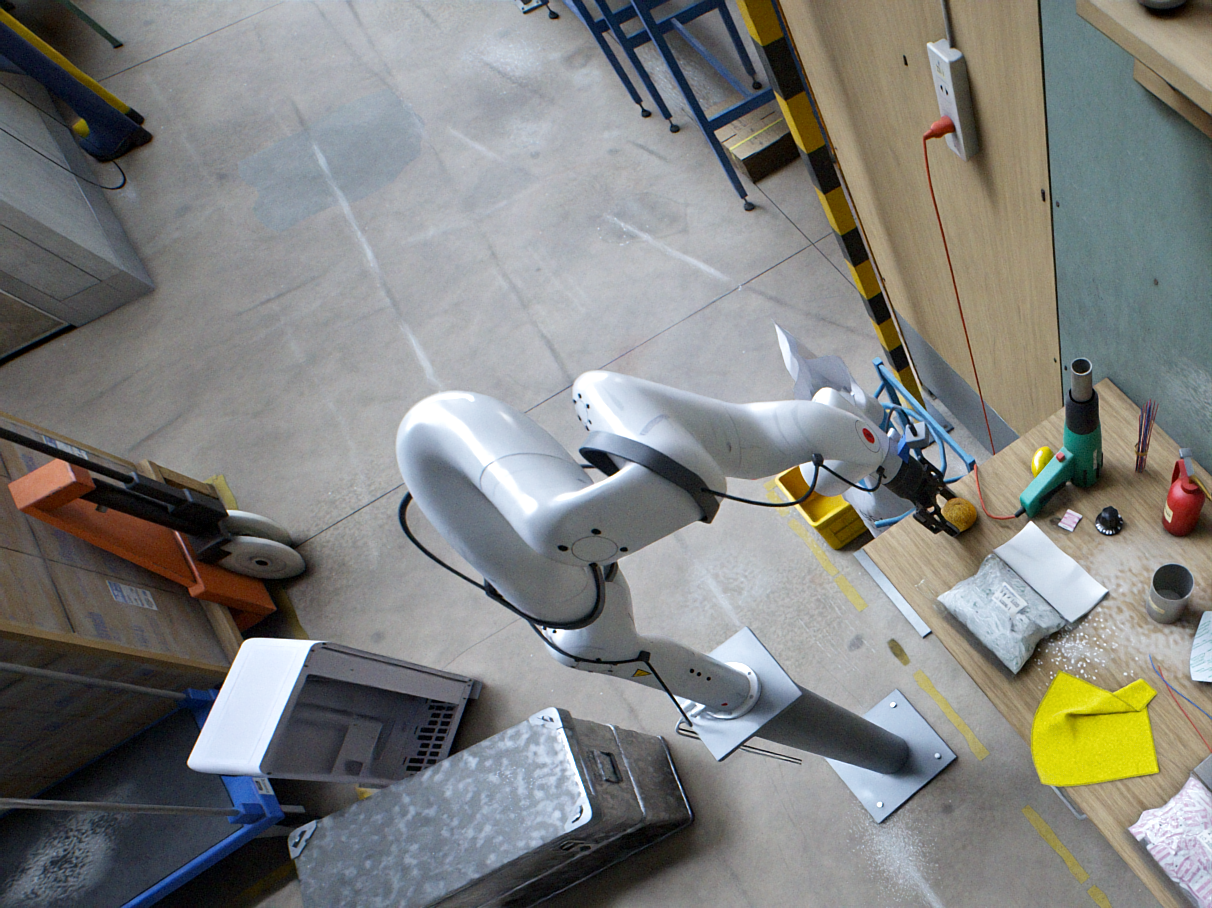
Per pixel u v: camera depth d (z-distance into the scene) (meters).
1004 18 0.685
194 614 1.614
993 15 0.695
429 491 0.430
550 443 0.449
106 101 2.292
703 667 0.808
